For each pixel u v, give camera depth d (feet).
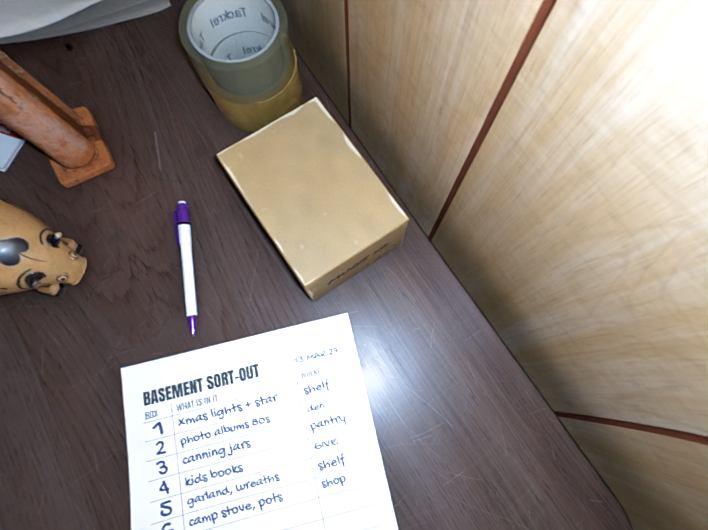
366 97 1.458
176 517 1.220
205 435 1.275
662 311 0.776
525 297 1.215
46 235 1.279
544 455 1.269
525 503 1.237
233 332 1.357
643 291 0.789
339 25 1.339
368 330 1.360
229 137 1.537
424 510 1.230
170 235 1.440
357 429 1.281
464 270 1.514
